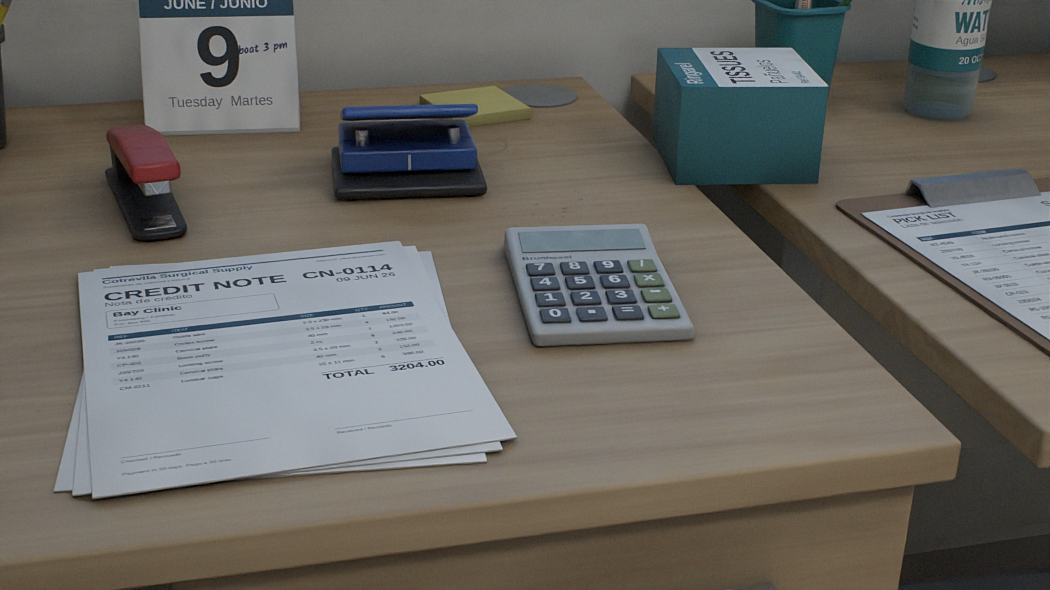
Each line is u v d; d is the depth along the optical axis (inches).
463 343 33.47
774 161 43.55
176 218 39.50
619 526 29.34
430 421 29.71
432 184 41.95
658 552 29.89
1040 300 35.91
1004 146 47.72
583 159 45.65
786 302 35.93
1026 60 57.97
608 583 29.90
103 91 51.18
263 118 47.39
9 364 32.07
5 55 49.79
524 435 29.63
